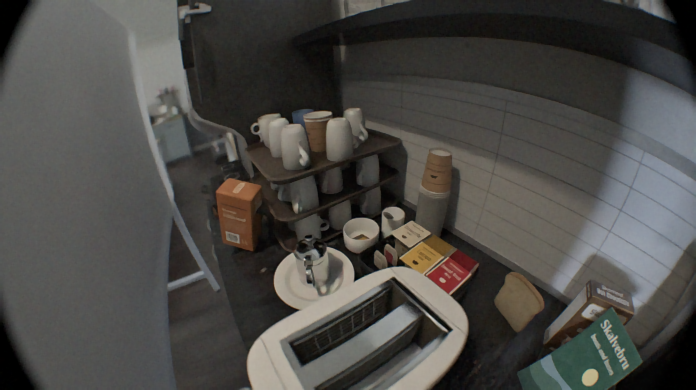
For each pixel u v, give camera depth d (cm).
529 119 34.9
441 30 36.2
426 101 55.1
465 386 26.7
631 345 10.4
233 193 49.8
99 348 16.4
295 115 65.2
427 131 58.4
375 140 69.2
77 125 25.6
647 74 11.8
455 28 32.4
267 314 42.4
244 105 63.6
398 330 21.6
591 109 23.8
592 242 28.2
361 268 49.1
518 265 45.1
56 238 15.9
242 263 55.0
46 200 14.9
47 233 14.0
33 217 11.4
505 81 36.8
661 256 13.7
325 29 47.0
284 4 55.8
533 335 31.1
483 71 40.0
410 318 22.7
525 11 15.8
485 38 36.2
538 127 33.8
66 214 19.7
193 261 166.6
